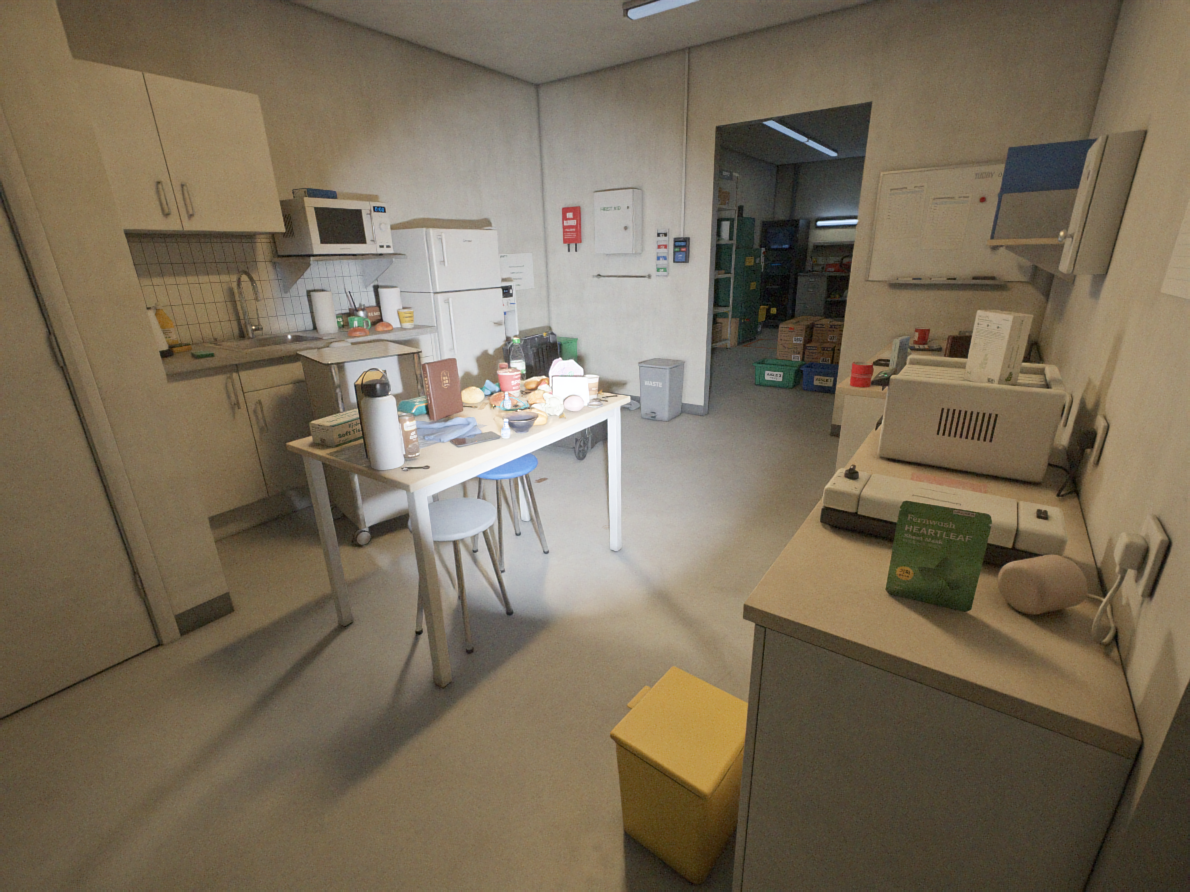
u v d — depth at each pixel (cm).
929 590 86.7
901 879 86.3
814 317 627.7
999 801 74.0
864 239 351.4
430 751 151.9
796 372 533.2
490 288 376.7
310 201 285.5
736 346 777.7
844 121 612.8
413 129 370.8
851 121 613.7
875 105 328.5
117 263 168.9
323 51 316.8
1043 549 91.3
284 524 284.4
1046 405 123.1
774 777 95.0
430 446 174.4
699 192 403.0
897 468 140.7
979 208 313.5
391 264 339.5
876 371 259.8
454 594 222.1
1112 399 111.7
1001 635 80.0
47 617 170.5
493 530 273.0
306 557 252.4
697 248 415.9
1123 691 69.6
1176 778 58.6
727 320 760.7
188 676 181.7
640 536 263.9
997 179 305.6
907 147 325.5
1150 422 84.8
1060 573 81.6
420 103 371.7
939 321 340.9
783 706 89.7
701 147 393.1
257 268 307.6
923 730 77.2
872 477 113.3
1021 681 71.5
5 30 143.4
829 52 334.1
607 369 495.8
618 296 467.5
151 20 255.0
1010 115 296.2
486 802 137.4
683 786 110.0
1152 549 69.1
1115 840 65.1
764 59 354.9
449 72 385.6
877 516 105.1
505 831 130.5
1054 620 82.9
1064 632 80.3
